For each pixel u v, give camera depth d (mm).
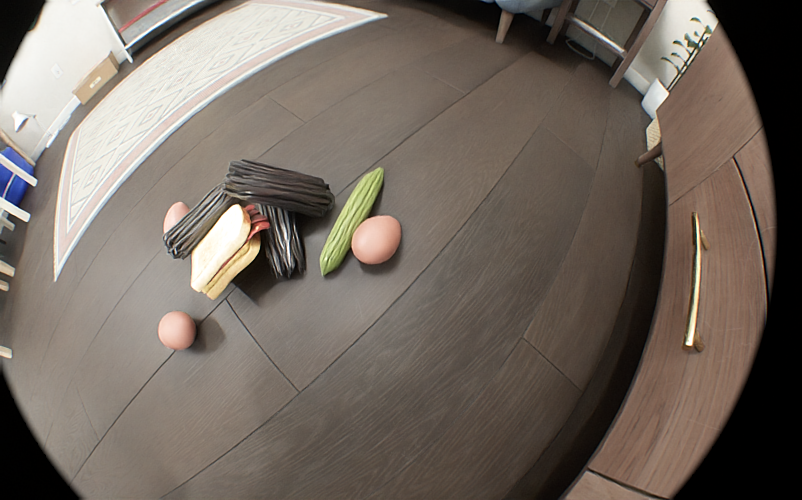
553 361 285
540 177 418
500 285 338
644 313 296
